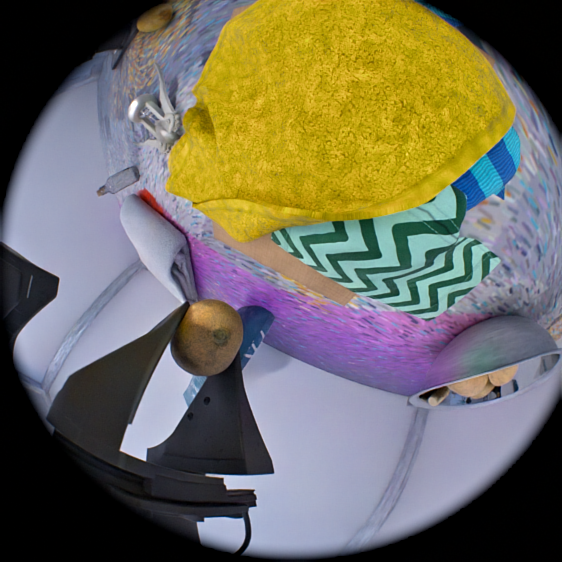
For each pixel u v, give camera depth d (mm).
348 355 314
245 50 51
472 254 96
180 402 315
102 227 374
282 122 83
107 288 452
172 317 63
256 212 122
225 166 119
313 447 286
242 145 102
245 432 52
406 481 140
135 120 102
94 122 147
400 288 156
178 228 280
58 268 209
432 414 286
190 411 66
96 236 358
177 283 333
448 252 100
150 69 68
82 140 145
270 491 170
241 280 290
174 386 343
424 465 151
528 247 55
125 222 259
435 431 225
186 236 284
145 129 148
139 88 91
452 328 154
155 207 276
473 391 88
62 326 220
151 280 577
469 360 89
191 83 89
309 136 77
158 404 286
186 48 52
